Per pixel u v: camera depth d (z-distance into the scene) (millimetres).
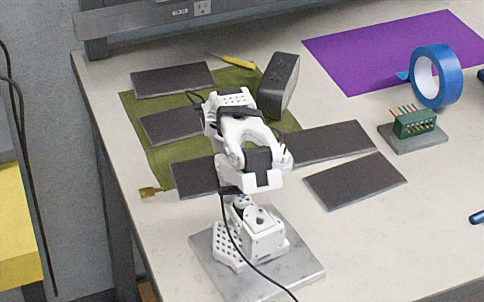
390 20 1531
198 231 1065
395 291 984
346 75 1372
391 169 1163
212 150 1195
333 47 1447
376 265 1018
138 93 1310
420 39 1473
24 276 977
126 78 1360
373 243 1050
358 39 1471
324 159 1179
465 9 1570
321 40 1466
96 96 1316
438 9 1569
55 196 1637
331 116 1277
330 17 1538
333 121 1266
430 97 1289
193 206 1104
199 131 1228
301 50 1439
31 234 970
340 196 1114
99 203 1702
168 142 1210
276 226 961
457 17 1541
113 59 1408
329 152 1191
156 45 1448
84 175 1633
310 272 988
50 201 1640
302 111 1287
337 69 1388
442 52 1242
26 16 1350
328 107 1297
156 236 1056
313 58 1418
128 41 1458
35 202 1301
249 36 1477
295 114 1281
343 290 984
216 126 1001
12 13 1336
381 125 1241
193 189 1122
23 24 1357
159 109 1287
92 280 1851
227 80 1356
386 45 1454
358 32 1491
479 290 1022
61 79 1460
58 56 1426
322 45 1452
